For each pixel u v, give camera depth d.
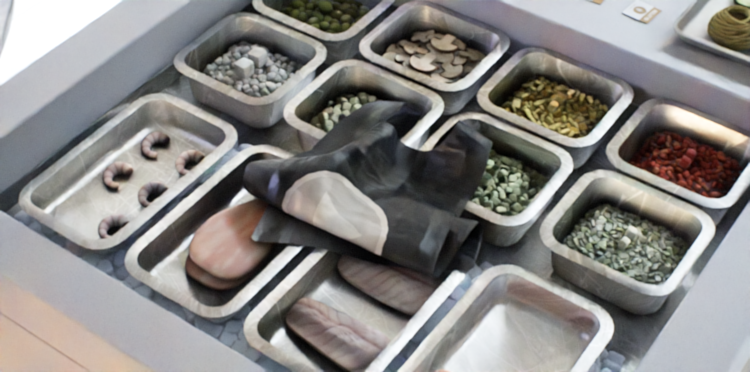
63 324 1.302
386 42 1.738
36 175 1.577
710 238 1.427
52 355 1.372
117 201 1.521
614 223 1.479
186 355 1.248
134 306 1.296
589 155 1.609
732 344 1.255
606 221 1.482
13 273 1.330
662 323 1.419
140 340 1.262
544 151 1.545
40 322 1.337
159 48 1.687
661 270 1.432
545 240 1.426
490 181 1.525
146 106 1.605
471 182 1.477
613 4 1.688
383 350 1.304
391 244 1.386
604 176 1.504
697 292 1.307
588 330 1.355
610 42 1.625
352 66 1.665
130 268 1.390
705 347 1.252
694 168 1.542
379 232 1.396
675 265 1.443
